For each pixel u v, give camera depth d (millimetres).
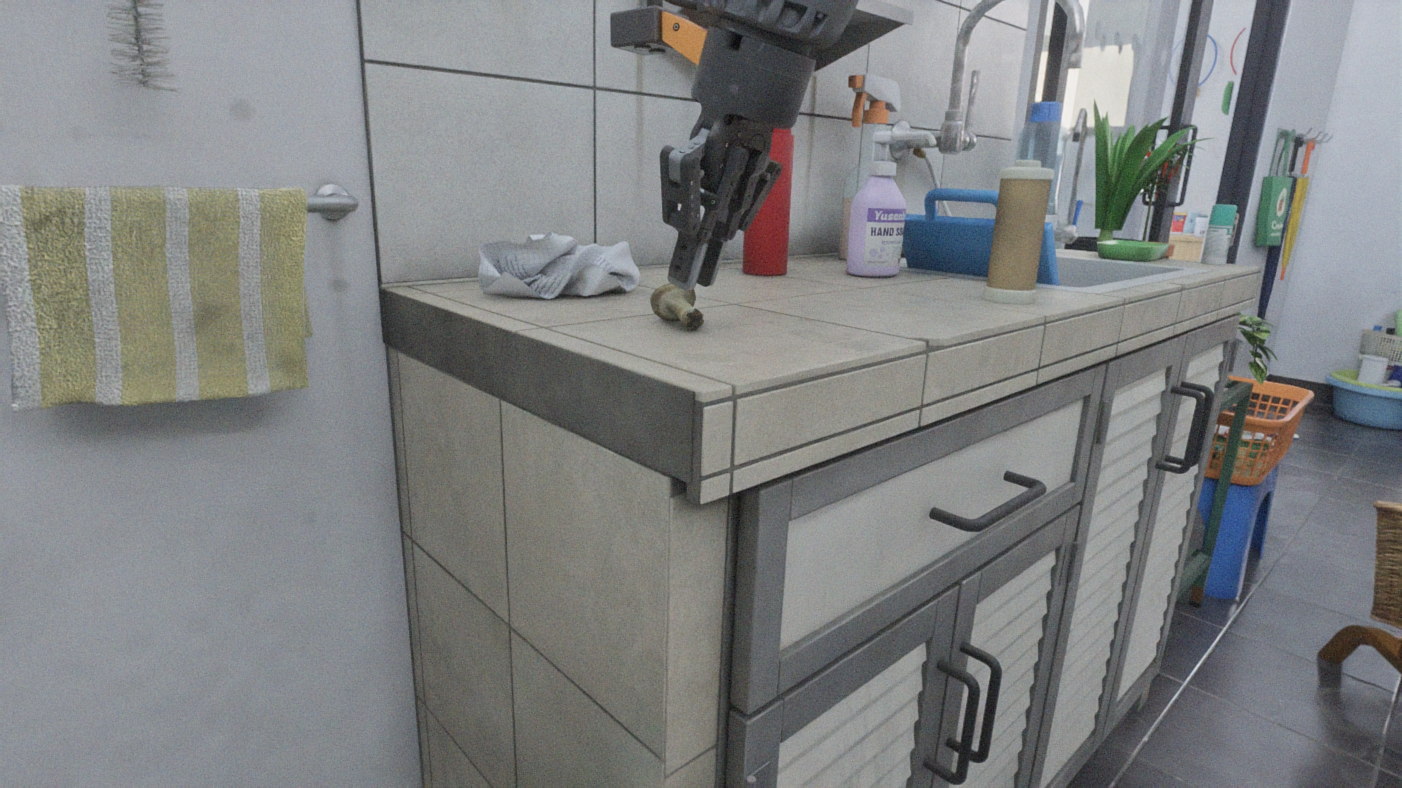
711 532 466
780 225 881
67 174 552
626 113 862
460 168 745
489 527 623
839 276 912
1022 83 1476
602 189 863
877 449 539
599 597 510
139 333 541
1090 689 1090
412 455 727
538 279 687
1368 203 3415
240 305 580
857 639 579
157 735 677
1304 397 1978
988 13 1326
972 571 712
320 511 733
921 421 563
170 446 635
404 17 679
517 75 764
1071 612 934
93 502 607
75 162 554
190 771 703
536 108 786
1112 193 1484
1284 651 1637
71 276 514
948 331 587
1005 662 826
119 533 624
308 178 662
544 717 604
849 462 517
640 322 586
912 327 599
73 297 516
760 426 436
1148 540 1114
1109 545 1007
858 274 910
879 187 888
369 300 721
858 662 589
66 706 624
